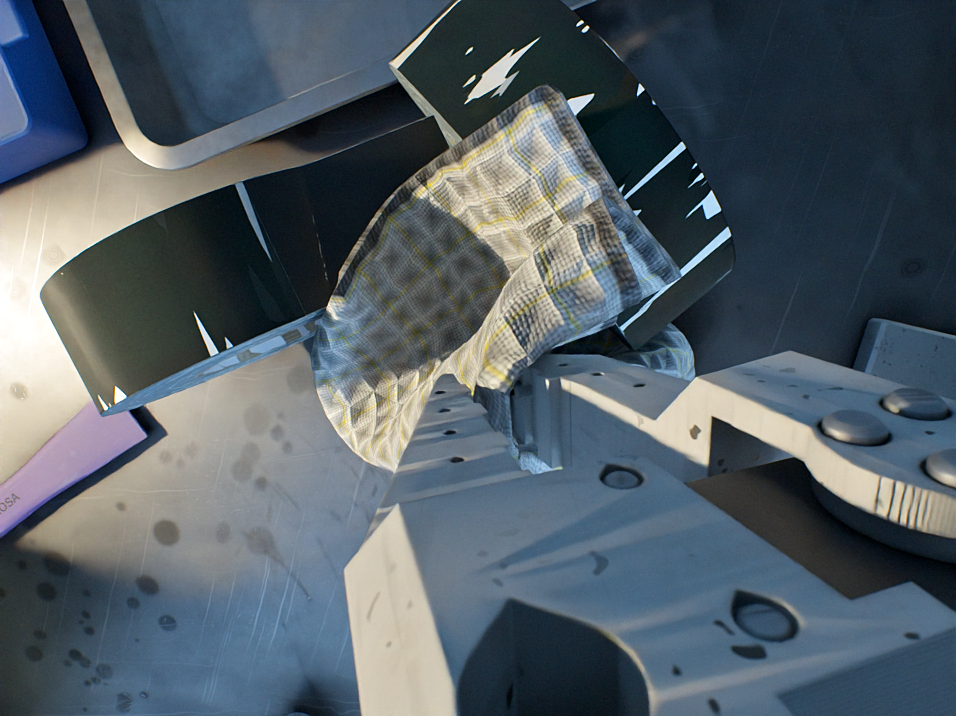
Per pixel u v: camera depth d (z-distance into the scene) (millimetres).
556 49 148
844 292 269
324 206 175
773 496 63
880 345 257
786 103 260
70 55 282
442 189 163
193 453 305
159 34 274
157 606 319
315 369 196
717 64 260
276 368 295
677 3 258
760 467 69
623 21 261
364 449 189
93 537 316
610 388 102
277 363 295
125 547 316
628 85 145
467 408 101
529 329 110
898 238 264
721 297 274
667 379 103
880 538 55
